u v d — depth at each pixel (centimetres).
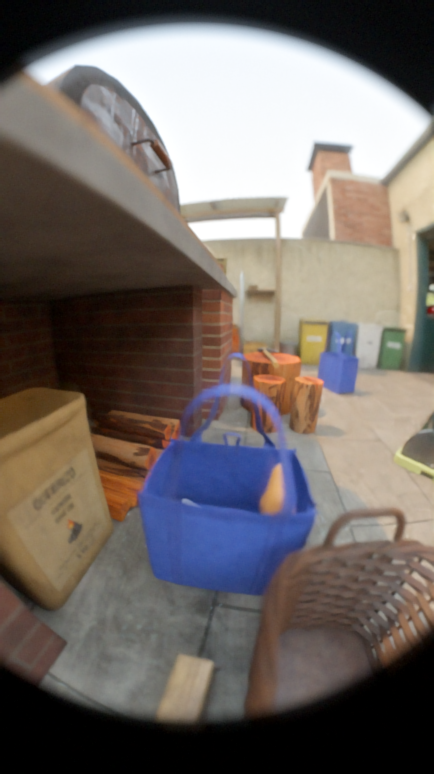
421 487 63.3
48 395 54.6
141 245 40.2
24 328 109.0
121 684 19.4
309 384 111.7
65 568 37.5
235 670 23.2
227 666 24.2
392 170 199.3
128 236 34.7
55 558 35.4
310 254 299.5
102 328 118.2
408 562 22.1
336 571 26.4
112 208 23.8
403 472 74.8
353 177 254.5
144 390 120.0
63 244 34.2
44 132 10.9
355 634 24.6
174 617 35.5
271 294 331.1
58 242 32.7
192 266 60.7
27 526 30.4
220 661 25.4
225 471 57.1
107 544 54.9
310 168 415.5
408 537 45.0
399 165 181.7
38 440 35.8
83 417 48.6
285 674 20.5
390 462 83.5
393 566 23.3
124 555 51.9
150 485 43.5
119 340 116.9
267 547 34.3
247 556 35.7
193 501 61.3
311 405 114.0
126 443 84.4
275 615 18.4
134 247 41.2
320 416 139.8
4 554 25.6
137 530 61.2
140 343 113.9
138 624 33.1
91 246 37.7
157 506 37.2
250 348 312.0
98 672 20.9
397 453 83.0
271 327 344.8
